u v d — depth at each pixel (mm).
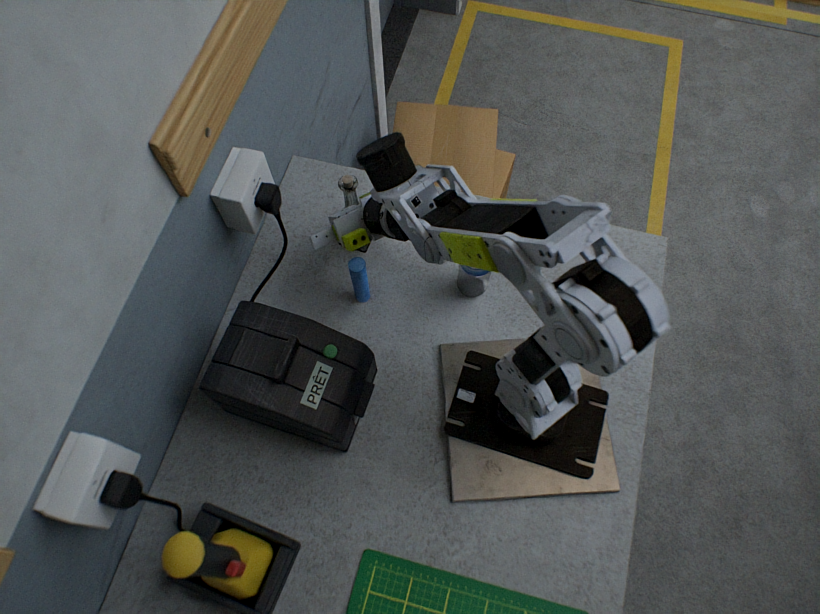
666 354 1856
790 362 1839
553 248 468
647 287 489
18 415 556
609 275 497
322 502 832
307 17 991
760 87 2282
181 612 778
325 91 1163
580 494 831
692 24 2420
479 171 1366
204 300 875
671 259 1988
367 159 717
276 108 960
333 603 781
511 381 714
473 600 777
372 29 1326
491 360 890
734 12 2446
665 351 1860
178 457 860
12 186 487
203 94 697
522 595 779
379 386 898
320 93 1139
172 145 663
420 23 2440
